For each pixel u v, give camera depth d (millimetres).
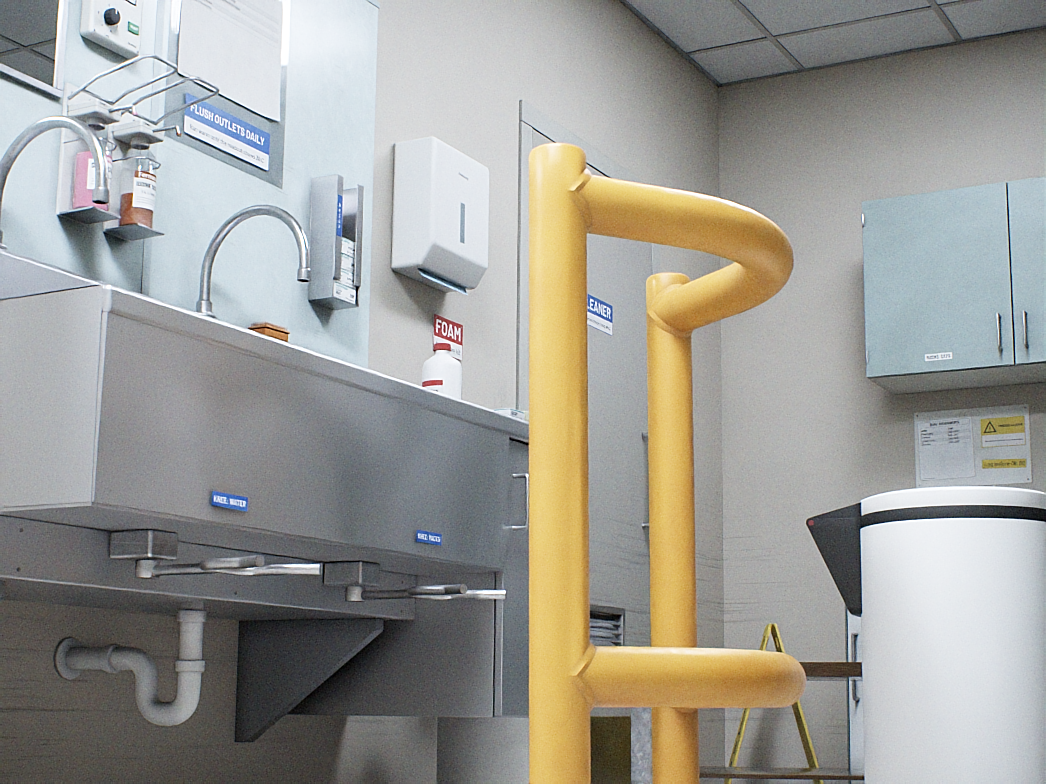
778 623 5955
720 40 5986
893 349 5556
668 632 2802
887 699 2798
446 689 3421
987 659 2720
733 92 6383
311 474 2827
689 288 2818
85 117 3228
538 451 2184
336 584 3188
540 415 2191
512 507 3458
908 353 5528
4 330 2503
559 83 5194
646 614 5442
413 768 4164
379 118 4254
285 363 2776
